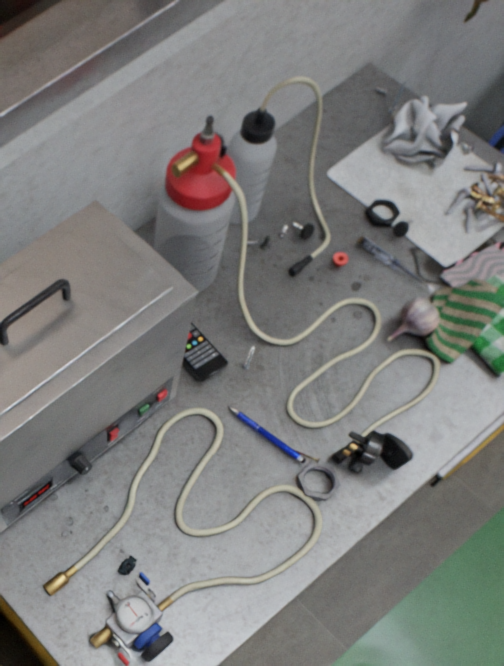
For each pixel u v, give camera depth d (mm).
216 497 914
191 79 890
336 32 1028
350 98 1128
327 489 910
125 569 875
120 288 739
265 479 919
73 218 779
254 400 958
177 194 859
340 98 1129
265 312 1003
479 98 1627
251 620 859
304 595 1779
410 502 1848
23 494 848
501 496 1841
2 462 738
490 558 1788
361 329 987
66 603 877
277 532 894
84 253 756
